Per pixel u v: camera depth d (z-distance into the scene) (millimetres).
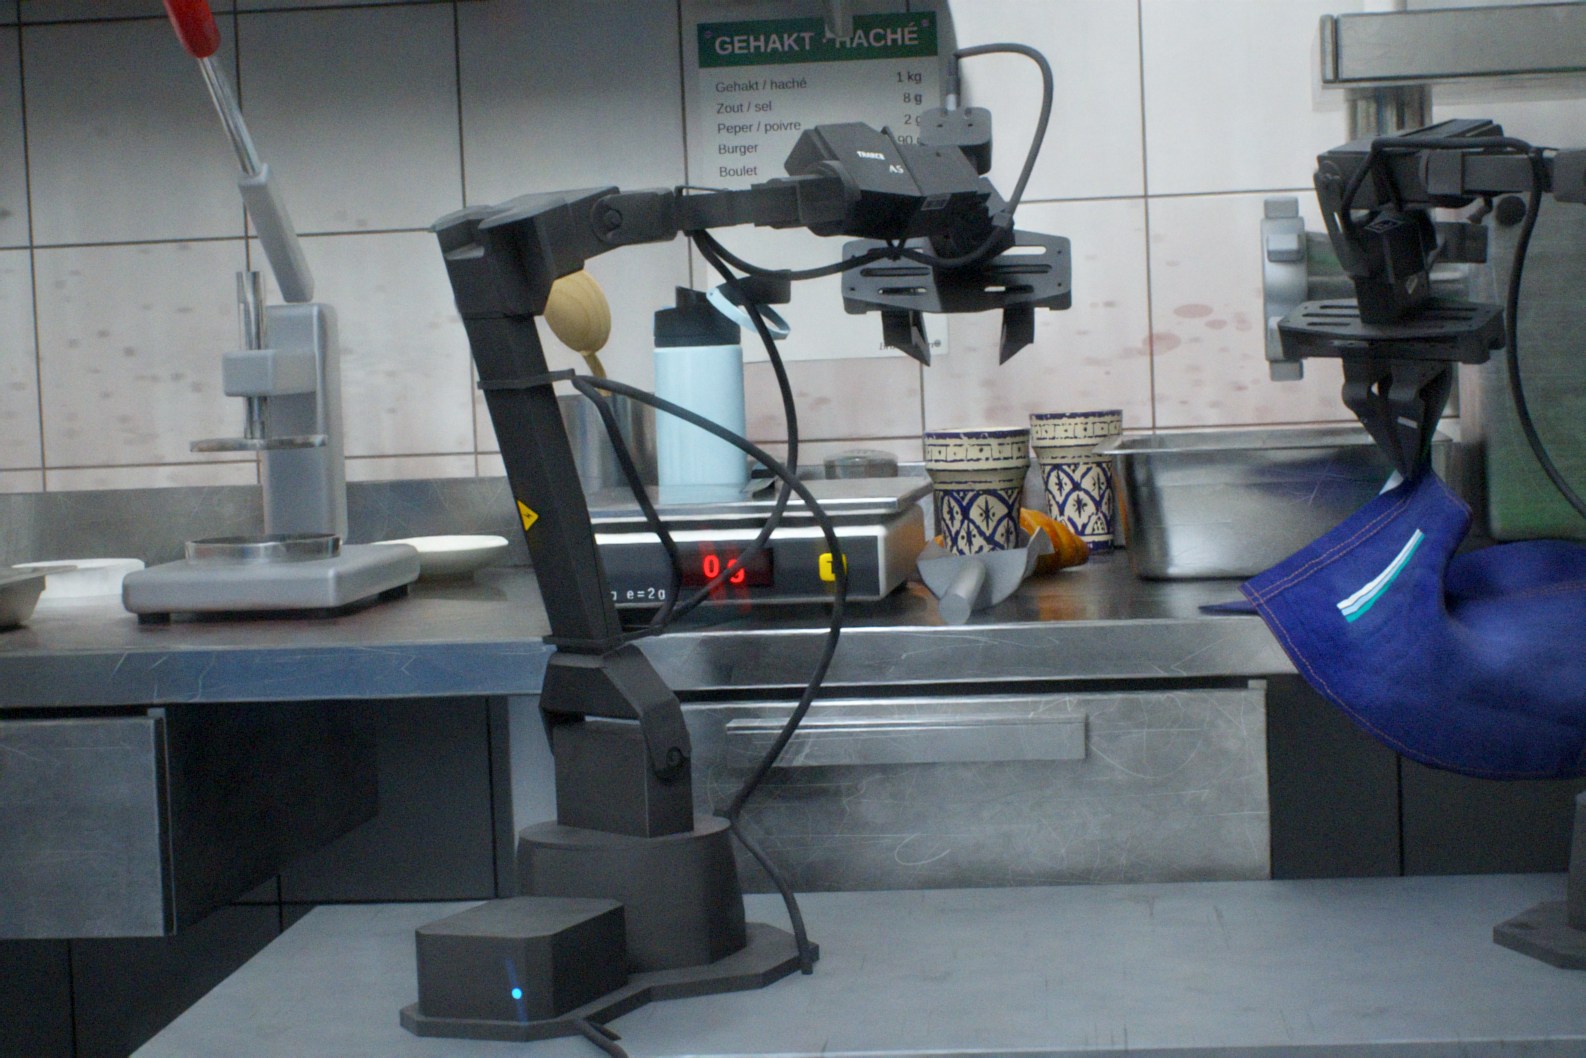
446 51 2952
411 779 2999
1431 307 2184
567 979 1779
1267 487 2471
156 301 3001
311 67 2968
